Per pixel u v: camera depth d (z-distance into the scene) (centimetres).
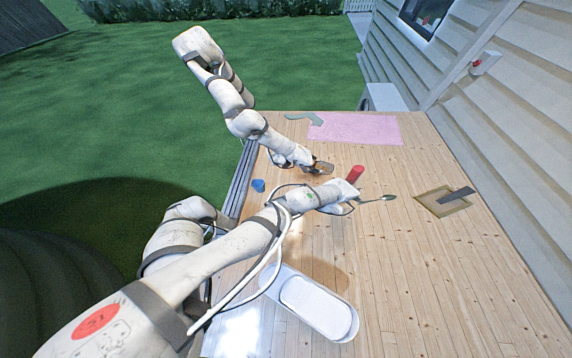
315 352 55.8
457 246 73.2
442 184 91.9
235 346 57.4
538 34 81.3
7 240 114.1
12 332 72.3
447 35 134.4
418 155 105.0
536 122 80.1
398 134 116.7
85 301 102.1
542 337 55.7
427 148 108.2
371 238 76.6
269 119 133.8
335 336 39.6
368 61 305.4
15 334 72.5
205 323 15.6
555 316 58.6
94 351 11.5
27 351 72.0
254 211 86.9
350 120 128.2
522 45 86.7
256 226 26.6
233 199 87.5
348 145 112.8
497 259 69.6
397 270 68.7
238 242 23.0
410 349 55.3
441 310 60.8
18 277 88.7
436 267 68.8
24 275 91.4
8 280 84.8
